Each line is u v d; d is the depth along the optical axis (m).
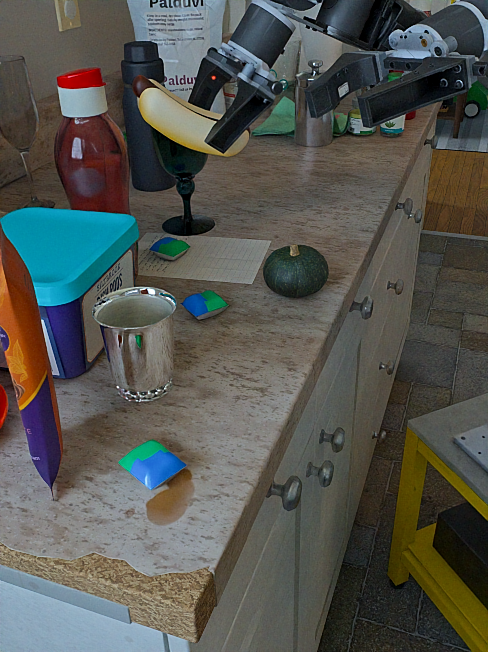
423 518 1.615
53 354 0.583
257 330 0.673
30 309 0.401
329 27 0.737
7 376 0.614
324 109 0.572
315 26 0.729
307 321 0.685
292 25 0.702
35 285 0.540
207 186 1.057
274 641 0.798
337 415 0.992
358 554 1.527
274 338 0.659
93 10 1.314
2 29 1.085
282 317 0.694
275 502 0.677
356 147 1.221
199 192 1.034
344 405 1.046
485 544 1.238
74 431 0.543
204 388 0.590
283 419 0.550
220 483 0.488
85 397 0.583
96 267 0.580
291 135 1.293
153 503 0.472
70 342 0.578
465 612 1.228
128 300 0.581
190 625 0.408
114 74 1.387
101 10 1.340
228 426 0.544
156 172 1.023
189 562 0.427
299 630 0.972
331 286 0.751
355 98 1.273
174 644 0.483
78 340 0.584
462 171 3.866
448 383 2.086
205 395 0.581
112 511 0.467
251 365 0.619
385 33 0.765
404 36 0.561
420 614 1.390
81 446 0.527
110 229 0.644
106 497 0.479
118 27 1.409
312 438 0.821
